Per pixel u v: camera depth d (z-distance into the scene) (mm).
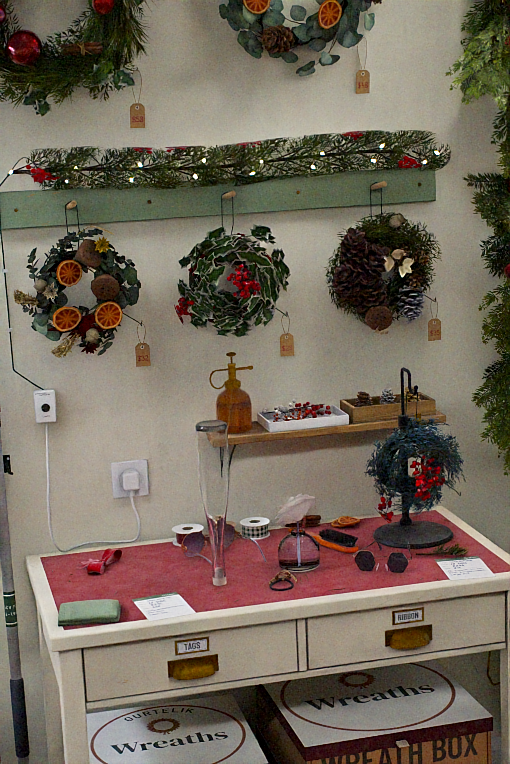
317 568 3002
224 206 3151
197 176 3142
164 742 3013
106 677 2746
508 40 3121
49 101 3035
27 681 3260
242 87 3130
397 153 3164
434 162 3201
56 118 3045
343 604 2819
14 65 2945
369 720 3013
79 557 3148
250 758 2923
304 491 3341
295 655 2836
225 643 2794
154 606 2822
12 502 3175
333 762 2931
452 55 3234
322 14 3034
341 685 3195
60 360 3143
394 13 3184
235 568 3026
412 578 2915
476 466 3438
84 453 3195
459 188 3297
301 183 3184
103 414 3189
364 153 3183
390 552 3084
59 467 3186
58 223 3069
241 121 3144
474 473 3440
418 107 3237
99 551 3183
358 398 3245
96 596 2896
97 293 3039
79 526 3223
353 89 3192
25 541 3199
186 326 3198
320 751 2915
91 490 3214
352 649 2864
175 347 3201
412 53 3211
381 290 3172
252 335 3240
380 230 3165
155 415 3219
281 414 3276
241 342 3237
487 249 3291
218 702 3198
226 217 3175
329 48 3162
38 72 2915
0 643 3228
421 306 3239
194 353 3214
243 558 3089
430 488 3145
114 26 2995
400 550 3094
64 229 3092
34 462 3170
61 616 2743
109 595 2898
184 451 3251
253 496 3312
